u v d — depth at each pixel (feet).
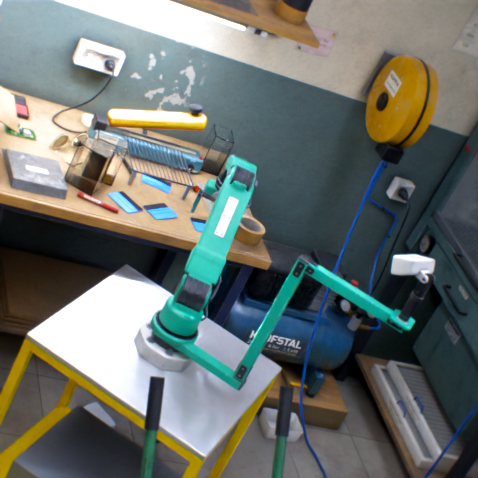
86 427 12.119
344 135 14.446
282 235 15.116
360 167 14.774
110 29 12.972
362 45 13.781
